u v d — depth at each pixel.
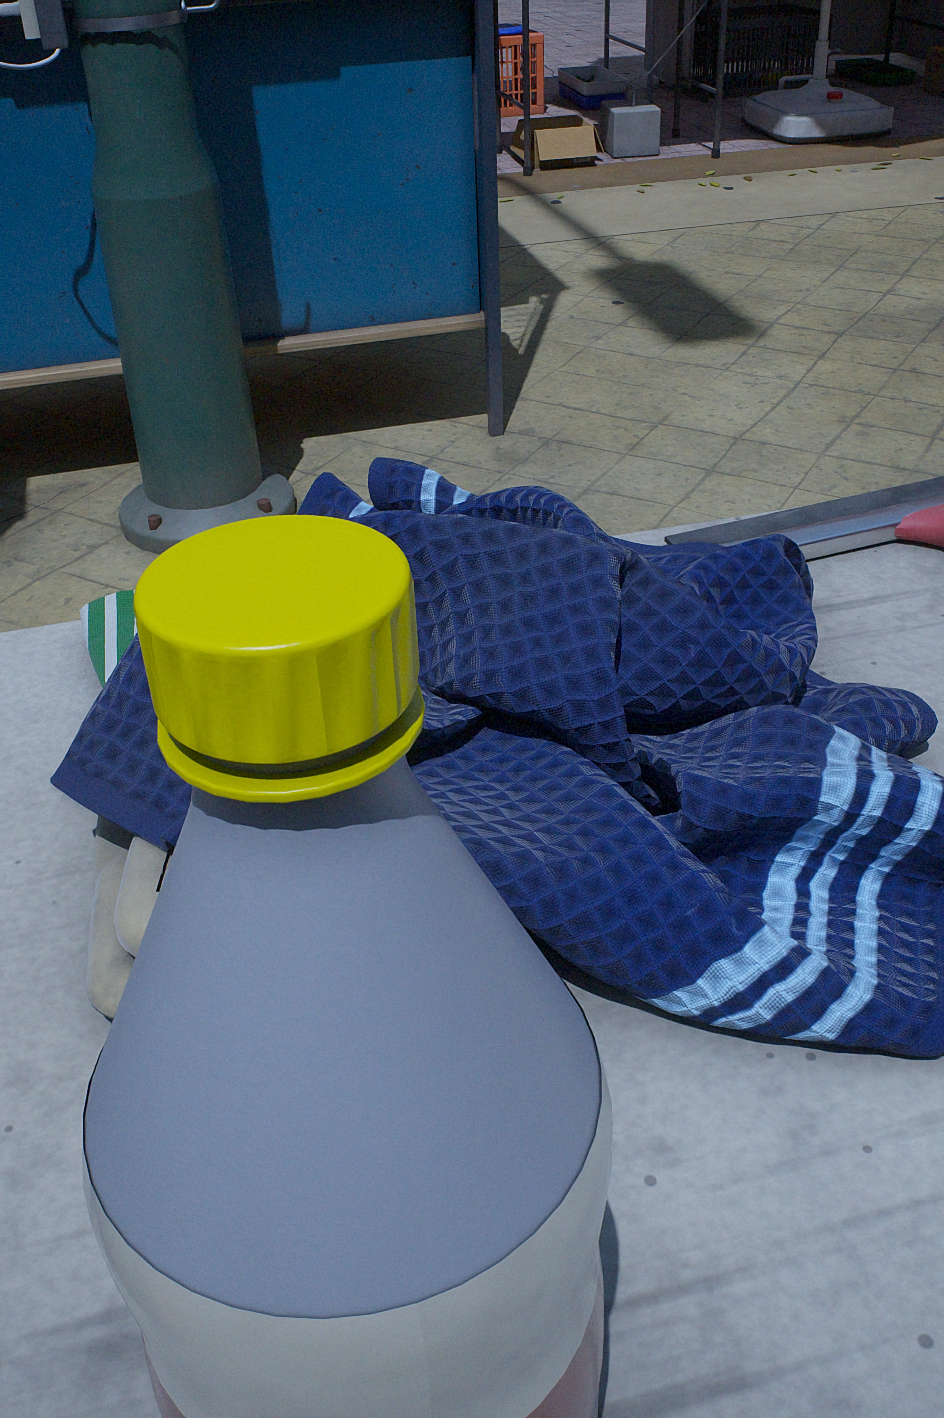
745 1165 0.324
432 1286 0.165
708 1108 0.339
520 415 2.555
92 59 1.778
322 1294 0.163
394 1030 0.159
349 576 0.144
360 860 0.154
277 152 2.158
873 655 0.511
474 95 2.197
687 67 5.009
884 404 2.541
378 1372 0.168
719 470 2.320
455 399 2.635
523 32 3.923
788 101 4.446
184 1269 0.167
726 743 0.415
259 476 2.193
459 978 0.164
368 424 2.547
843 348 2.799
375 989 0.157
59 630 0.549
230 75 2.074
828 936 0.377
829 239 3.475
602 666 0.389
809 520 0.591
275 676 0.135
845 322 2.934
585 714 0.391
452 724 0.400
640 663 0.415
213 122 2.107
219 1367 0.173
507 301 3.133
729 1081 0.346
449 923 0.164
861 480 2.268
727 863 0.398
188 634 0.136
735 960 0.346
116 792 0.390
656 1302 0.296
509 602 0.406
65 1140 0.338
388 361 2.827
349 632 0.136
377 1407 0.174
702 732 0.427
